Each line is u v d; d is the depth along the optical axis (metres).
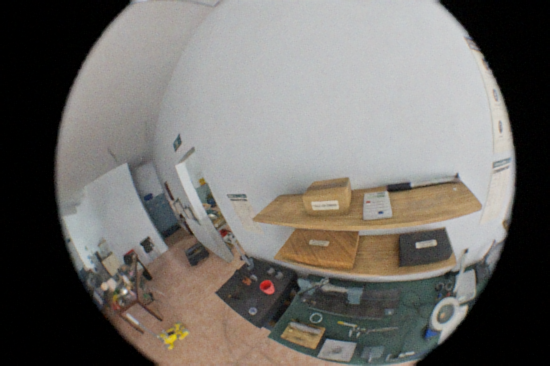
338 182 0.537
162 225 4.333
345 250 0.564
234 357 0.541
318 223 0.481
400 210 0.353
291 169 0.762
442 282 0.308
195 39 0.741
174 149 1.736
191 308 1.327
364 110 0.468
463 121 0.206
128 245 2.207
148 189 4.327
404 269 0.352
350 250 0.551
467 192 0.190
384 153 0.486
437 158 0.348
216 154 1.098
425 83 0.273
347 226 0.410
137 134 1.902
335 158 0.613
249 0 0.400
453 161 0.295
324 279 0.686
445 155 0.318
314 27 0.392
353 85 0.448
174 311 1.151
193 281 2.038
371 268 0.454
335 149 0.598
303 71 0.522
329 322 0.553
